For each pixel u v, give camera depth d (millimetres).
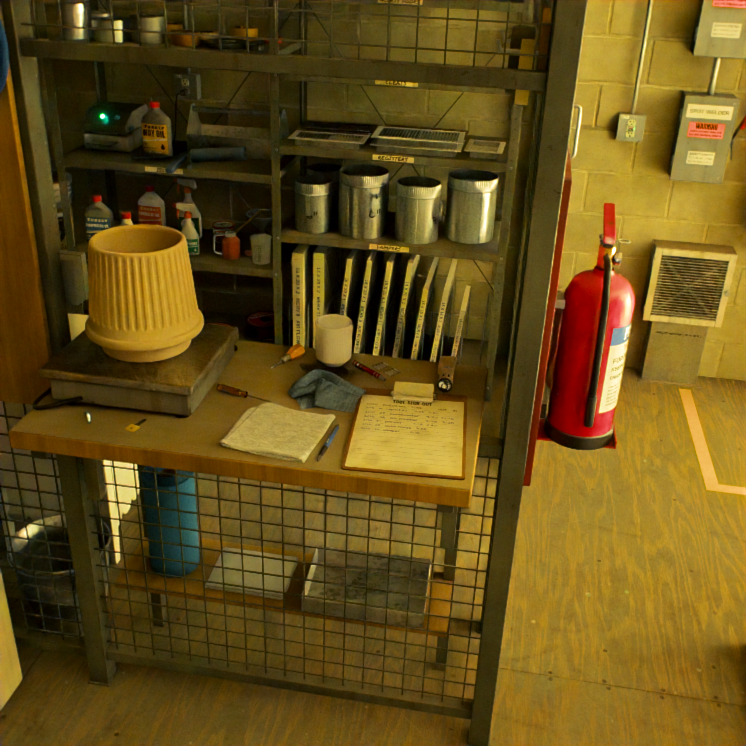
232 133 3888
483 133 3747
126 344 1738
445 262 4032
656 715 2314
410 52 3651
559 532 2990
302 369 1987
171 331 1765
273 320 4115
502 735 2239
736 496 3218
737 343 3970
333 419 1785
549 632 2569
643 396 3872
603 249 1798
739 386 3990
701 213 3740
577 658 2483
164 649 2274
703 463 3405
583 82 3592
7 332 1869
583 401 1893
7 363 1904
